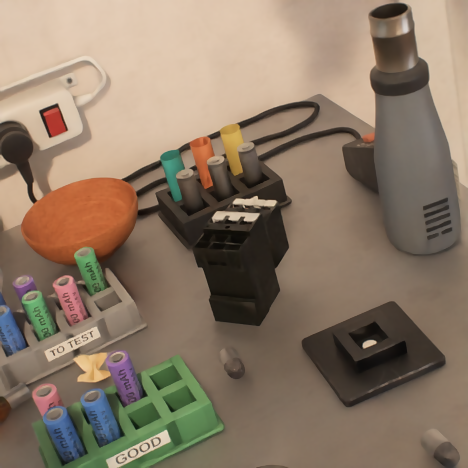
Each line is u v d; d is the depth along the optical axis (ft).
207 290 3.054
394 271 2.916
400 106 2.703
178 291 3.085
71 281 2.858
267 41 3.819
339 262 3.014
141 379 2.632
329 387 2.585
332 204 3.281
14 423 2.759
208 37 3.708
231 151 3.358
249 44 3.792
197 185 3.243
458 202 2.963
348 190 3.327
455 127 4.327
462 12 4.566
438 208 2.848
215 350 2.813
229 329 2.875
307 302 2.893
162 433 2.482
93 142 3.699
